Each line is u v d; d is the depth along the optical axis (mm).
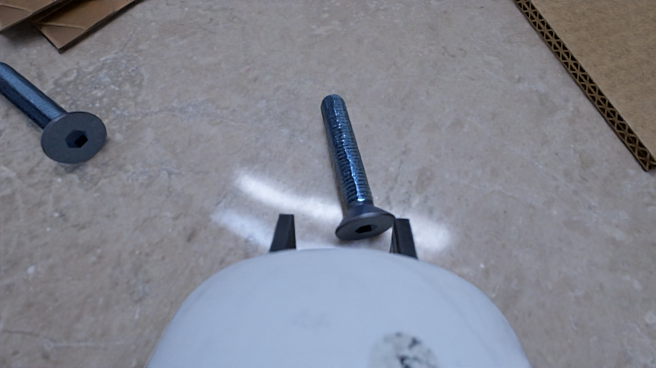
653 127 158
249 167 149
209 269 132
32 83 162
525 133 163
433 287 59
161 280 129
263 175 148
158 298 127
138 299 126
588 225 146
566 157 159
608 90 166
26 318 122
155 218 139
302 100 165
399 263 63
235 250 135
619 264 140
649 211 150
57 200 140
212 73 169
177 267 131
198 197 143
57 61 167
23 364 117
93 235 135
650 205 151
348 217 122
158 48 173
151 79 166
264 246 136
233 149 153
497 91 172
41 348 119
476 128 163
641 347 128
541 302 132
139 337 121
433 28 187
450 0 197
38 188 141
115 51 171
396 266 62
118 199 141
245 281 61
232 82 167
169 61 170
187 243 135
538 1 188
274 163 151
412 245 86
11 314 122
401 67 176
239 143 154
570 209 149
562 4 188
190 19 182
